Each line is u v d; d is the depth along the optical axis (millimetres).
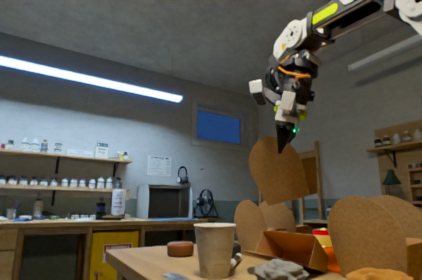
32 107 2853
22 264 2583
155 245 3263
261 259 679
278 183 607
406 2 375
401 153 2562
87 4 2432
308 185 560
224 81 3939
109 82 2745
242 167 4134
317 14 519
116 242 2524
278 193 612
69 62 3120
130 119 3376
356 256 473
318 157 3333
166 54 3242
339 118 3191
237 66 3517
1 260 2062
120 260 668
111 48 3115
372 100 2879
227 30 2797
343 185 3051
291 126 533
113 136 3234
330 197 3172
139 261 648
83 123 3086
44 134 2867
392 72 2736
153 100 3578
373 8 489
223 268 495
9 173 2654
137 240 2624
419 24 362
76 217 2672
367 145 2871
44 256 2682
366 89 2949
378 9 480
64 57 3101
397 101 2664
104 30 2795
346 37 2895
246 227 725
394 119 2670
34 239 2665
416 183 2376
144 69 3587
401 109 2625
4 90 2751
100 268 2418
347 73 3166
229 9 2496
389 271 387
